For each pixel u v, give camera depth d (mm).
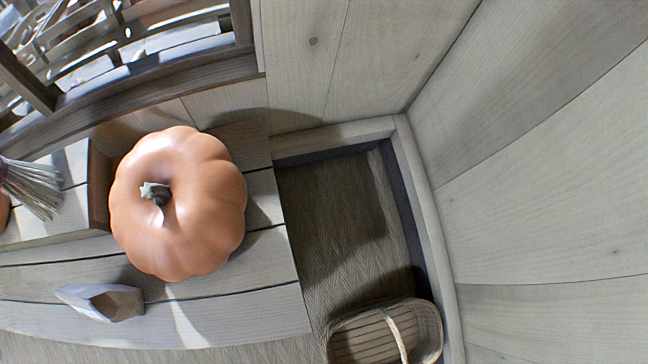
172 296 576
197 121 765
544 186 473
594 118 309
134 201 452
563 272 417
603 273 300
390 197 1262
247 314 586
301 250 1171
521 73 471
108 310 412
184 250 447
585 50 284
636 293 208
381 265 1181
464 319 846
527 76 456
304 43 583
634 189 234
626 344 199
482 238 727
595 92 292
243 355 1024
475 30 568
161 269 444
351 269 1167
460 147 770
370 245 1200
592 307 315
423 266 1075
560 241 431
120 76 576
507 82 522
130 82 590
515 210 578
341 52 642
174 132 510
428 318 916
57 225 457
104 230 548
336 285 1144
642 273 203
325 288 1137
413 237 1132
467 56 633
